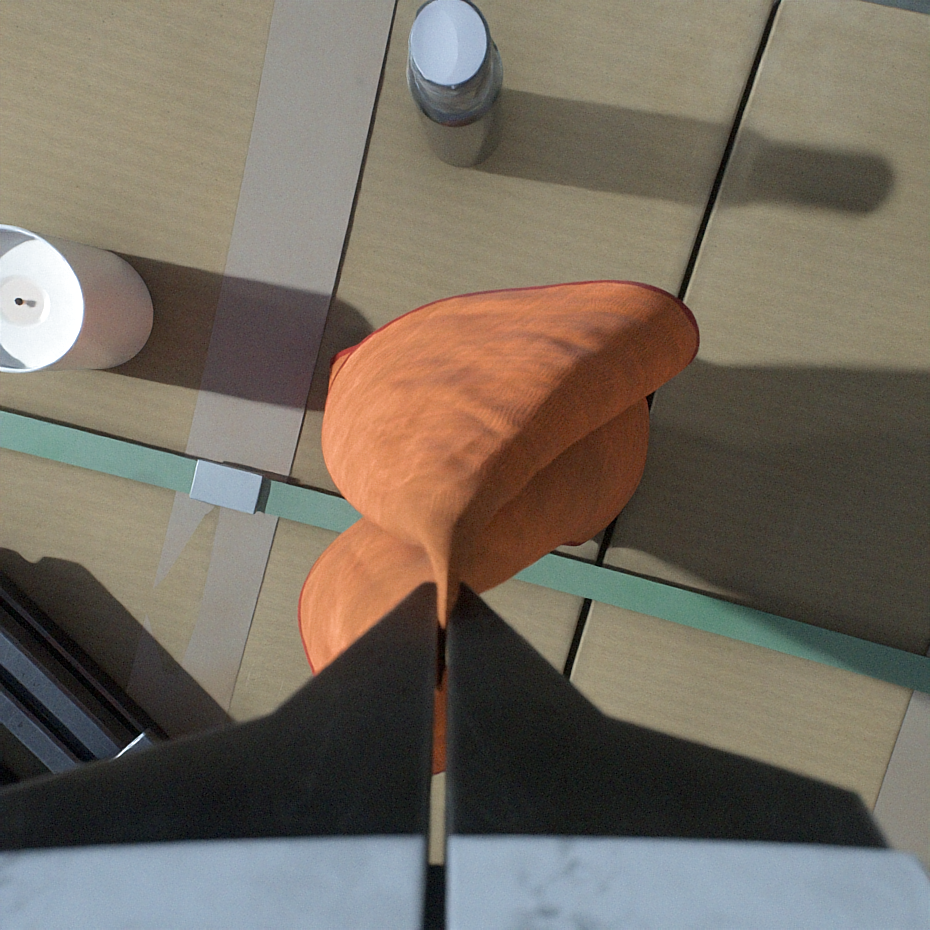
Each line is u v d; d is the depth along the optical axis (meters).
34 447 0.391
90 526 0.403
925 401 0.386
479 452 0.153
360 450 0.192
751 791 0.078
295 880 0.066
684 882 0.067
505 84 0.370
